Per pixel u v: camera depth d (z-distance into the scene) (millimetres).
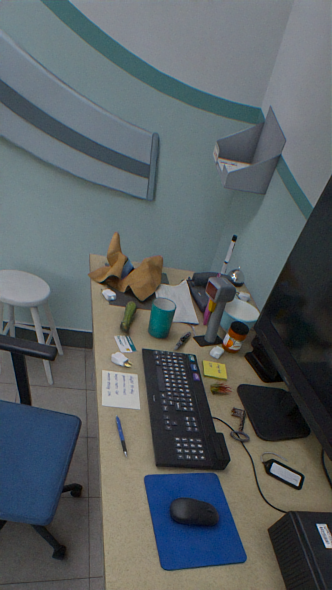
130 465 736
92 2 1334
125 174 1501
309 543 594
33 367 1955
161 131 1462
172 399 867
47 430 1095
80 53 1366
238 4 1378
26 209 1571
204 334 1128
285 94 1348
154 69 1394
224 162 1435
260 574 644
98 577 1313
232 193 1614
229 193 1612
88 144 1442
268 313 919
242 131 1433
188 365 980
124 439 779
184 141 1487
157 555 623
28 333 2030
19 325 1899
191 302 1224
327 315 718
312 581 558
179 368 959
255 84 1457
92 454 1665
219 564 634
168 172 1531
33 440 1065
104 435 773
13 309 1807
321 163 1107
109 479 703
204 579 614
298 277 806
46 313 1798
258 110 1490
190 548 641
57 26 1346
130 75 1392
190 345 1072
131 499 684
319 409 740
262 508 739
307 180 1149
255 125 1507
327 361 717
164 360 960
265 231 1334
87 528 1423
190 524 673
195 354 1047
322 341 730
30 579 1259
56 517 1426
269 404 950
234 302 1166
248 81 1449
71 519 1434
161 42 1374
